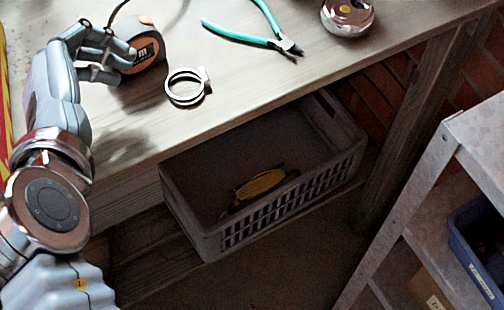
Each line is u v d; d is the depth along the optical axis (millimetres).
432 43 921
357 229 1520
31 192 354
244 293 1449
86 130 445
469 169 684
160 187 734
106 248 1239
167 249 1245
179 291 1443
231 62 693
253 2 745
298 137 1389
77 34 517
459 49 911
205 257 1184
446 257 867
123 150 627
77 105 454
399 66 1236
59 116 436
